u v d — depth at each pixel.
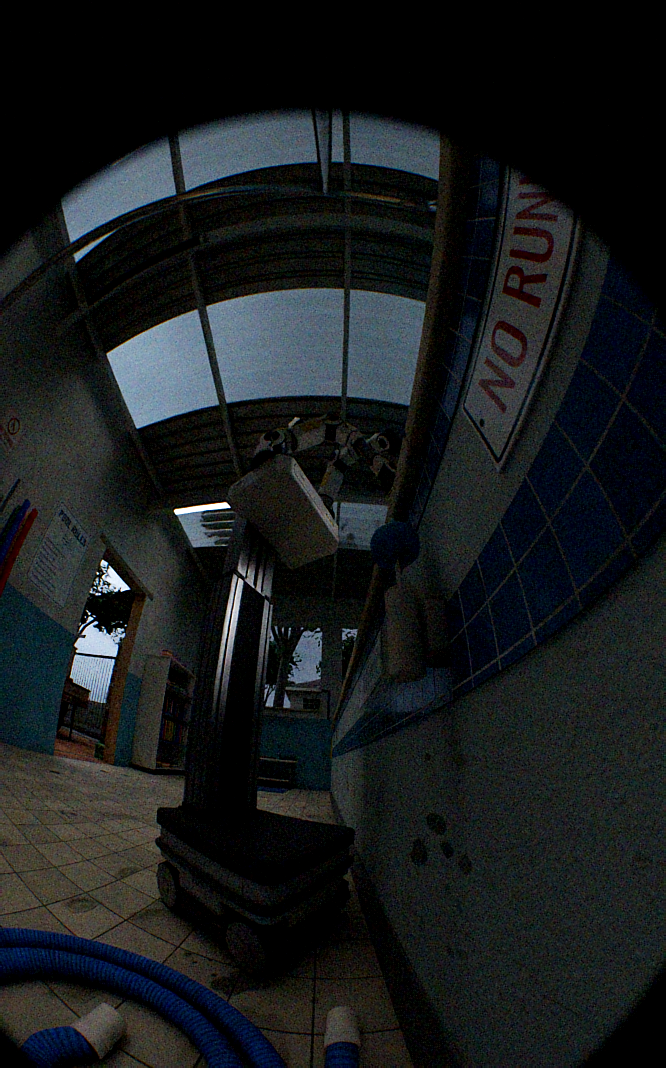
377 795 0.621
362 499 2.902
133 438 2.318
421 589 0.394
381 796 0.579
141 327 1.256
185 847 0.477
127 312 1.059
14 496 1.002
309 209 0.528
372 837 0.620
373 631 0.798
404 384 1.906
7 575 0.930
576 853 0.070
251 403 2.257
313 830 0.621
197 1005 0.176
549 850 0.093
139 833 0.892
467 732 0.236
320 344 1.691
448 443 0.257
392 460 2.725
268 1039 0.152
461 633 0.258
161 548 3.596
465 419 0.206
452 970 0.139
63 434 1.353
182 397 2.079
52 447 1.273
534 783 0.126
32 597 1.405
